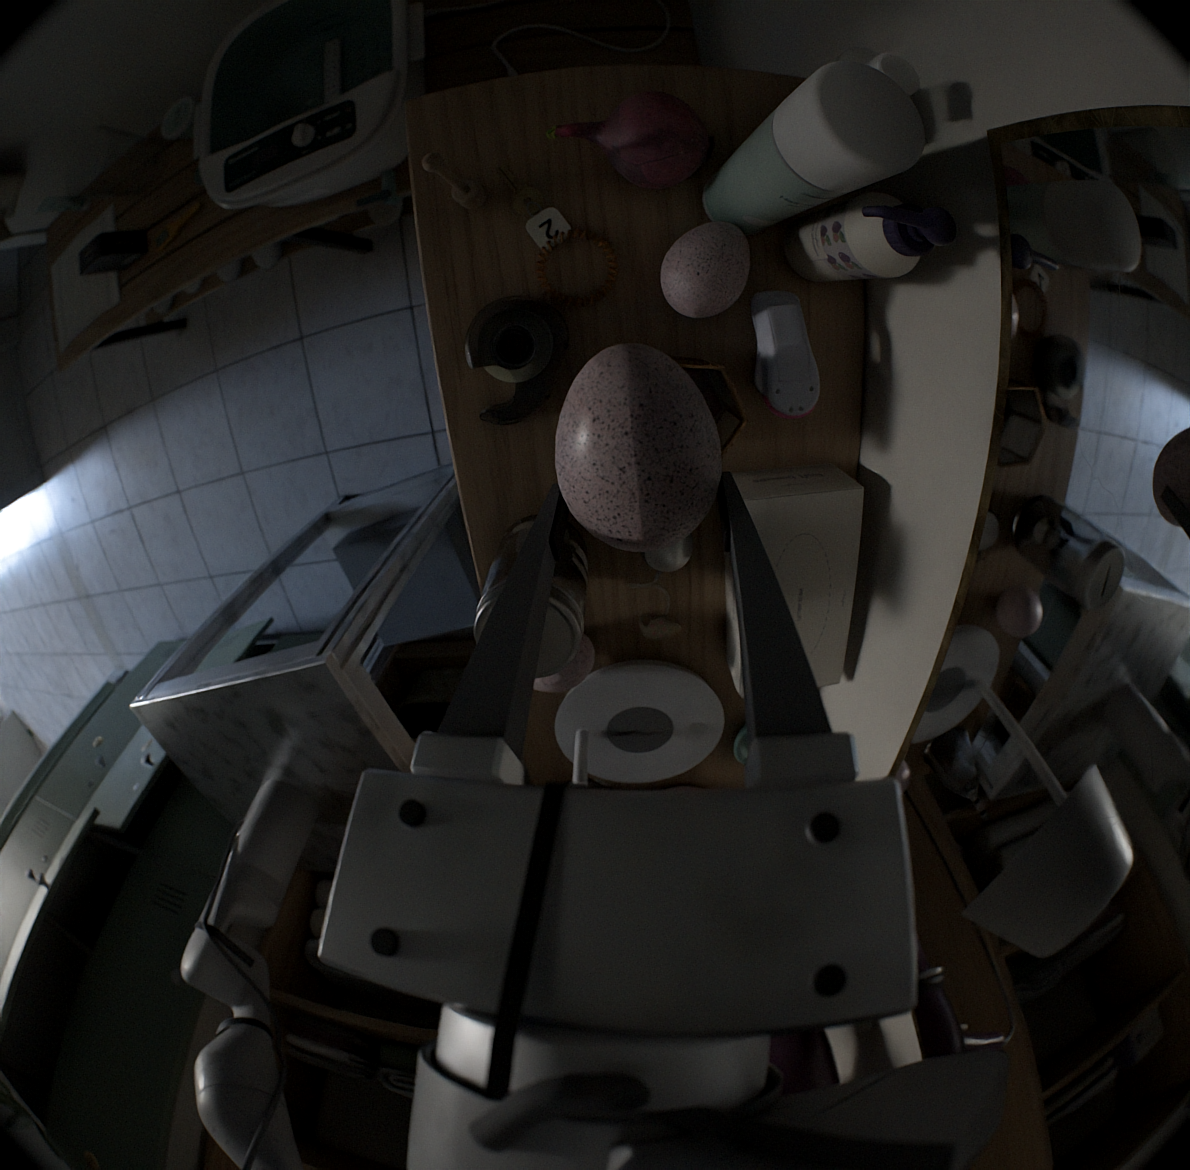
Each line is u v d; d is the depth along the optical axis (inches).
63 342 22.47
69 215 16.15
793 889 2.80
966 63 3.88
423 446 48.09
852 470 15.57
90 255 15.99
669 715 20.50
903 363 11.54
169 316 37.93
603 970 2.68
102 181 15.68
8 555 53.67
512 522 16.84
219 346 40.83
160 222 20.02
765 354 12.26
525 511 16.64
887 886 2.63
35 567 55.28
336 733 20.64
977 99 4.39
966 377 8.90
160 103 12.92
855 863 2.80
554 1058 2.06
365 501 45.40
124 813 27.27
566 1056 2.05
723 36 14.77
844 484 13.77
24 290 29.06
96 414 42.66
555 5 14.81
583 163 10.85
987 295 7.26
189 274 22.46
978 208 6.34
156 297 22.82
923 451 11.46
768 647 4.88
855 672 17.16
